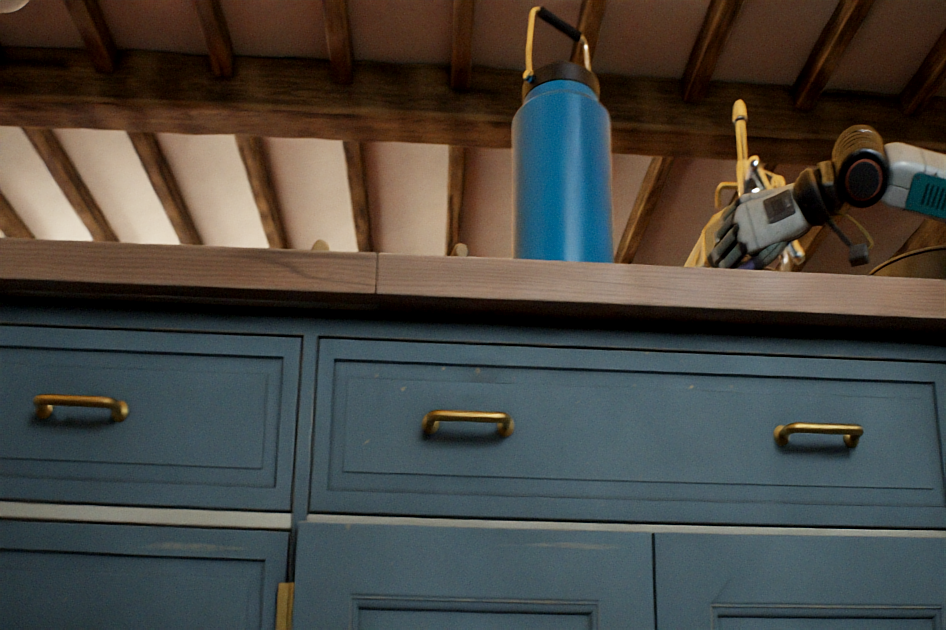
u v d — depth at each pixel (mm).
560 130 1372
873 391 1275
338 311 1258
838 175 1247
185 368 1228
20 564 1152
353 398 1229
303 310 1256
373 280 1217
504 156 5116
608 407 1245
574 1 4035
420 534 1165
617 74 4449
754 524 1216
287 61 4367
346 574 1147
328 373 1236
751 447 1241
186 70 4330
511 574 1159
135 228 5900
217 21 4014
